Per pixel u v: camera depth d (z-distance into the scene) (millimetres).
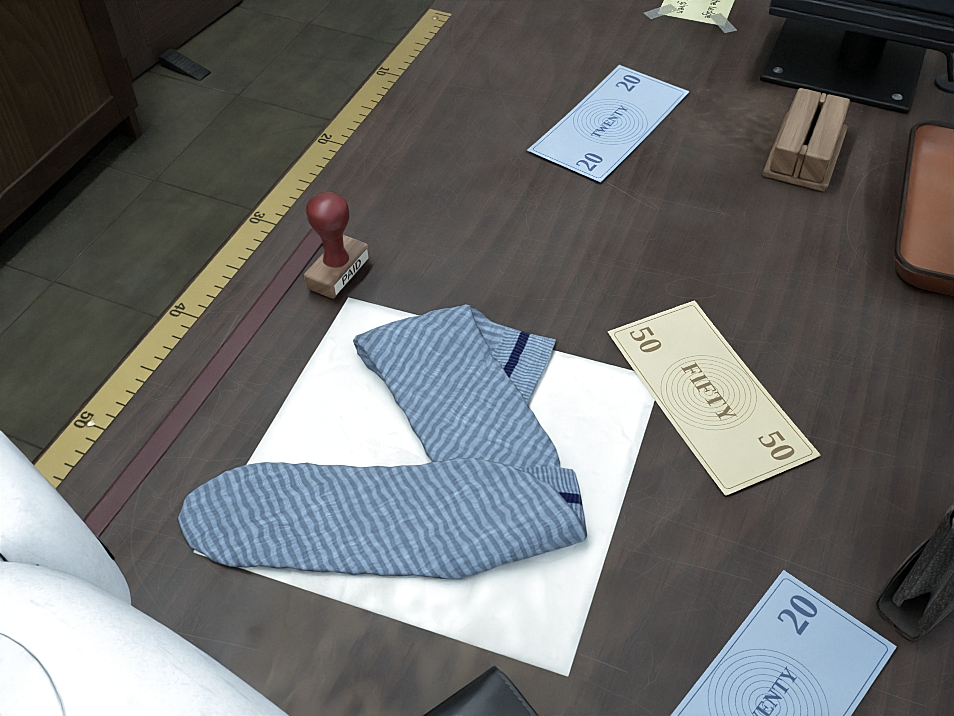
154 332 663
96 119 2110
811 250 707
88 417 618
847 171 762
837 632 522
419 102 823
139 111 2349
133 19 2345
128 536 565
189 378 638
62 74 1993
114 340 1891
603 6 914
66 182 2177
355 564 547
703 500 576
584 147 781
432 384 621
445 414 610
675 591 540
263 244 717
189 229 2086
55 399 1802
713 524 566
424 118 809
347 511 568
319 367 642
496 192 750
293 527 560
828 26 790
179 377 639
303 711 500
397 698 504
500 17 904
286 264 703
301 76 2432
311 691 507
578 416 615
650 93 825
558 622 529
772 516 569
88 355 1868
